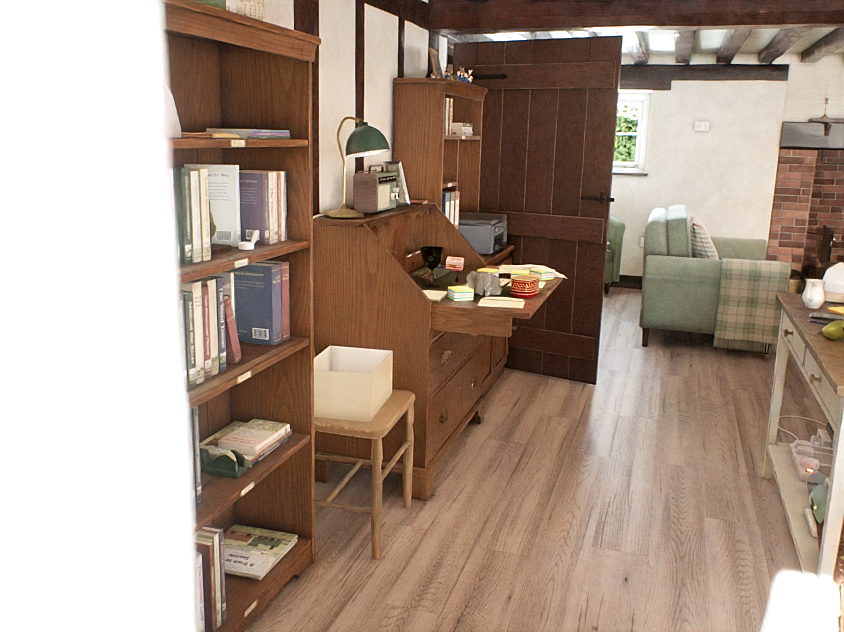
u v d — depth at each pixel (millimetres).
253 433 2321
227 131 2048
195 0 1713
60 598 364
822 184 7548
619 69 4090
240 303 2301
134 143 350
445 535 2765
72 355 348
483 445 3581
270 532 2531
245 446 2229
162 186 318
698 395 4365
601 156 4219
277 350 2245
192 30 1669
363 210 3148
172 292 325
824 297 2871
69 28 327
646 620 2303
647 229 5339
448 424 3285
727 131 6943
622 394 4349
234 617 2119
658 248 5329
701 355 5186
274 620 2260
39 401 344
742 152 6940
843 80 6594
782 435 3796
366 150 2829
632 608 2361
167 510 381
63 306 342
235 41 1833
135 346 364
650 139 7152
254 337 2310
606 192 4240
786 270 4947
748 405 4219
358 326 2968
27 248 332
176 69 2103
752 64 6770
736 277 5026
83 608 369
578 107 4239
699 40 5972
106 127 342
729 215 7079
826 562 2086
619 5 3865
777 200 6934
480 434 3712
